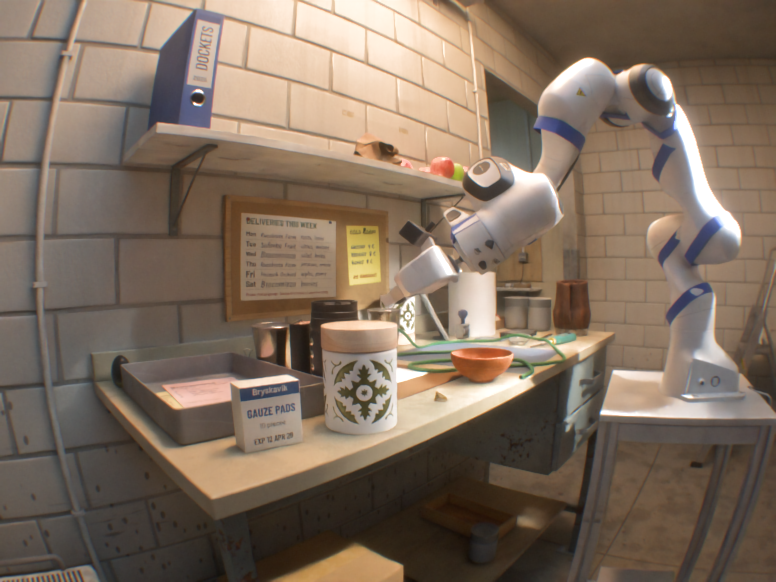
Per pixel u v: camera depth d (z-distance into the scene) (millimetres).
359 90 1319
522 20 2149
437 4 1626
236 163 942
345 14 1255
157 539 869
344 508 1323
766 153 1881
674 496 1684
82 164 749
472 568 1123
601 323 2860
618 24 1972
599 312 2865
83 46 695
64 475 700
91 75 725
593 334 1371
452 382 842
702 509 878
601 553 1390
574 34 2216
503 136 3285
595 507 745
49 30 614
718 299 2249
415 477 1580
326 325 605
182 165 886
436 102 1613
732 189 2113
